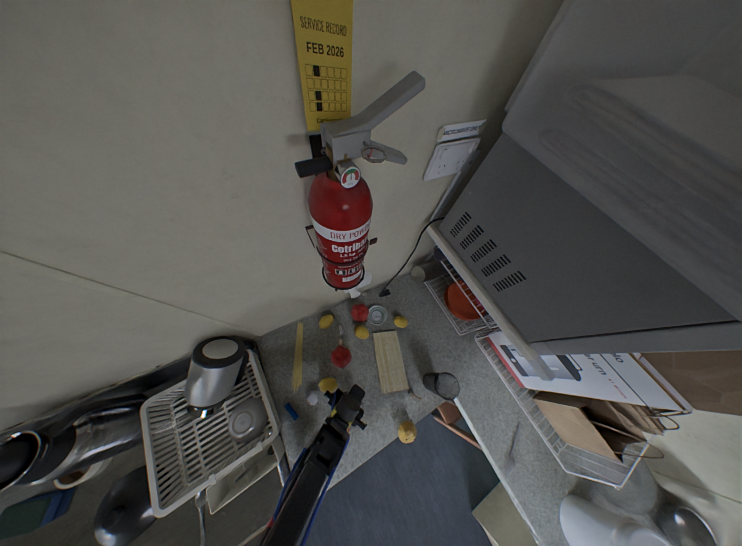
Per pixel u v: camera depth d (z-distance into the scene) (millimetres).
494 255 409
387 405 723
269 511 568
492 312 465
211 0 128
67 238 201
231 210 260
